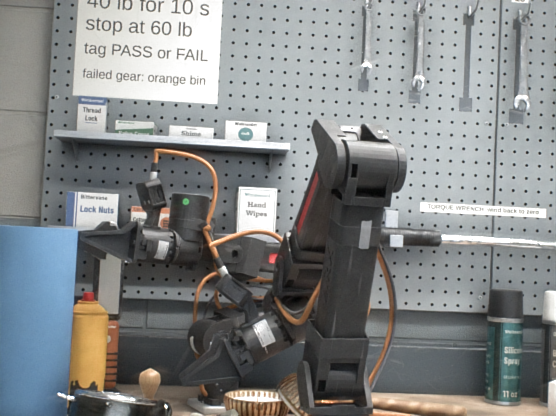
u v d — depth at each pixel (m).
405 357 1.643
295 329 1.176
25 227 1.141
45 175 1.593
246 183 1.625
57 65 1.604
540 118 1.682
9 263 1.140
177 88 1.621
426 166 1.657
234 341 1.165
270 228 1.550
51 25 1.632
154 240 1.317
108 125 1.607
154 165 1.342
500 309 1.571
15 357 1.132
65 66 1.605
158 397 1.475
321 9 1.653
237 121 1.558
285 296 1.222
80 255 1.592
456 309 1.650
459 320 1.676
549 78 1.687
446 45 1.672
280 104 1.638
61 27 1.608
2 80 1.619
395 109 1.657
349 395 1.037
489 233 1.662
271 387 1.618
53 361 1.154
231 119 1.628
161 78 1.619
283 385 1.236
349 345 1.016
